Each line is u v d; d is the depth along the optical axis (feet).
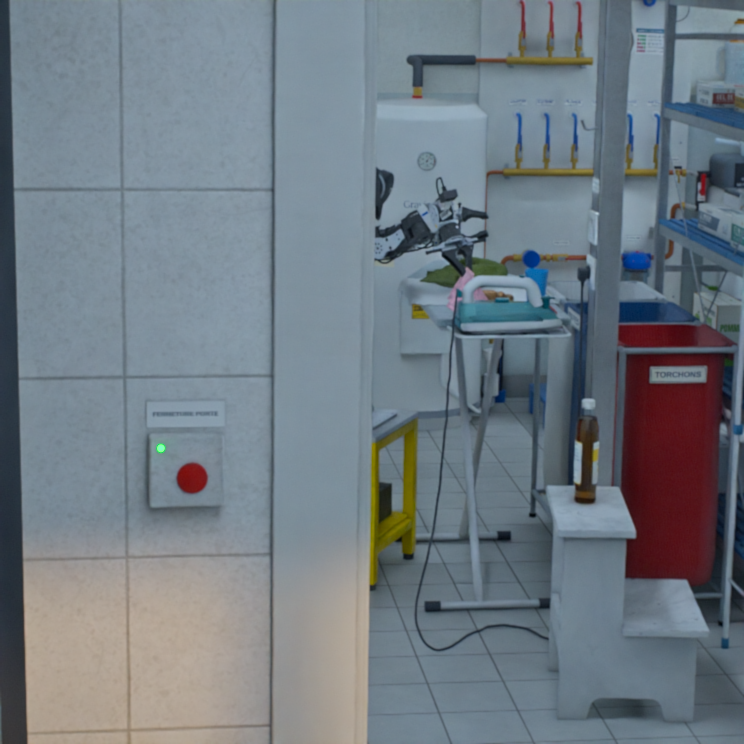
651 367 17.321
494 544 20.270
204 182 6.569
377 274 24.734
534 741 15.167
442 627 17.725
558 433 20.148
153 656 6.910
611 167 16.254
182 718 6.974
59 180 6.509
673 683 15.520
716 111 19.316
